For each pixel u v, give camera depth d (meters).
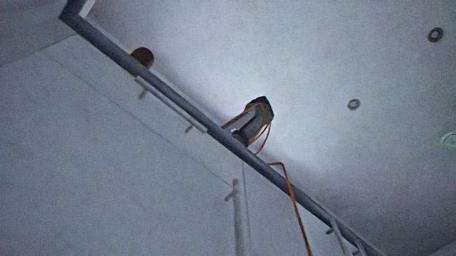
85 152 0.417
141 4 2.006
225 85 2.289
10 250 0.270
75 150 0.406
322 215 0.917
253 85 2.291
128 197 0.416
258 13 2.043
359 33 2.115
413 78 2.280
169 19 2.054
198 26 2.079
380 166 2.672
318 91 2.322
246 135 1.034
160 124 0.618
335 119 2.441
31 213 0.306
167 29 2.085
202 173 0.602
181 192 0.509
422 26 2.098
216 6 2.018
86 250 0.321
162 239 0.407
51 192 0.338
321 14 2.051
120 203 0.398
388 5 2.029
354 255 0.897
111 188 0.405
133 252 0.360
